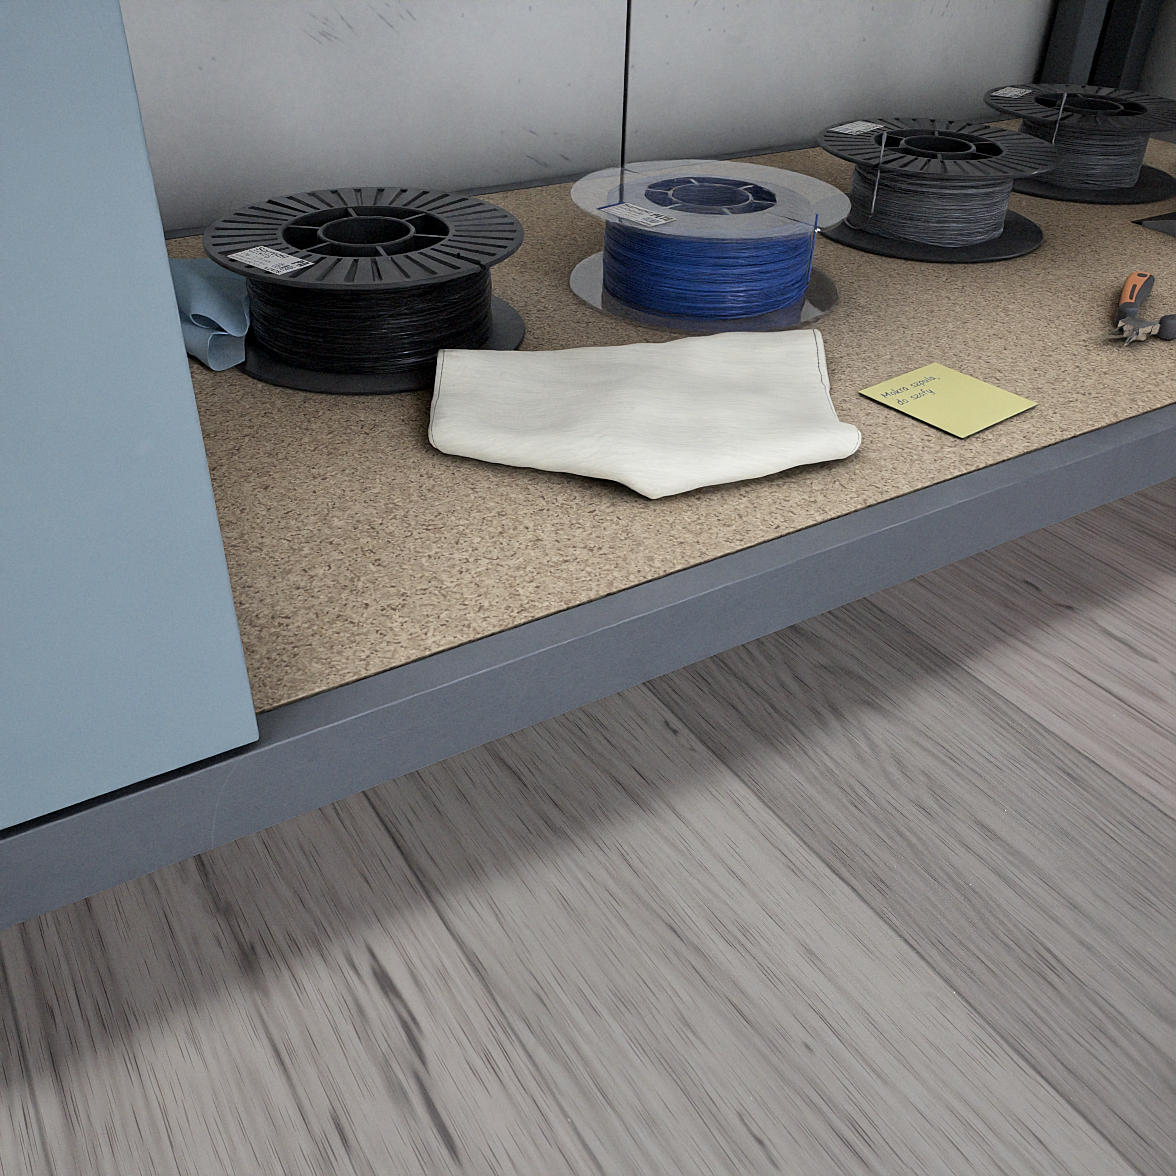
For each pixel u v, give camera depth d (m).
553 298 0.810
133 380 0.324
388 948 0.549
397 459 0.605
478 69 1.008
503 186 1.047
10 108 0.275
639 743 0.674
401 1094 0.487
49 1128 0.471
